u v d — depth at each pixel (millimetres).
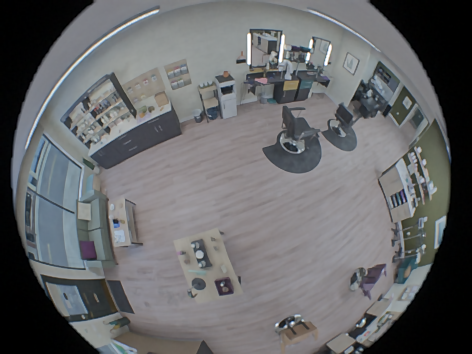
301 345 1116
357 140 3060
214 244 1636
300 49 2268
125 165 3097
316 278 1907
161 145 3237
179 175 2893
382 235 1940
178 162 3016
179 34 1560
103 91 1735
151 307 1744
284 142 3025
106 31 300
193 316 1727
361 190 2496
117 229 2043
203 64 2327
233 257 2234
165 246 2333
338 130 3135
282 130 3215
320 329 1267
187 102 3044
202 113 3493
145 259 2211
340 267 1904
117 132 2412
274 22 1661
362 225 2174
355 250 1983
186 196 2711
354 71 2225
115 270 2037
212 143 3153
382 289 1197
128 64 1616
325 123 3298
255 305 1818
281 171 2811
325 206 2461
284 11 1371
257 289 1959
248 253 2249
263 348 1252
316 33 1847
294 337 864
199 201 2662
